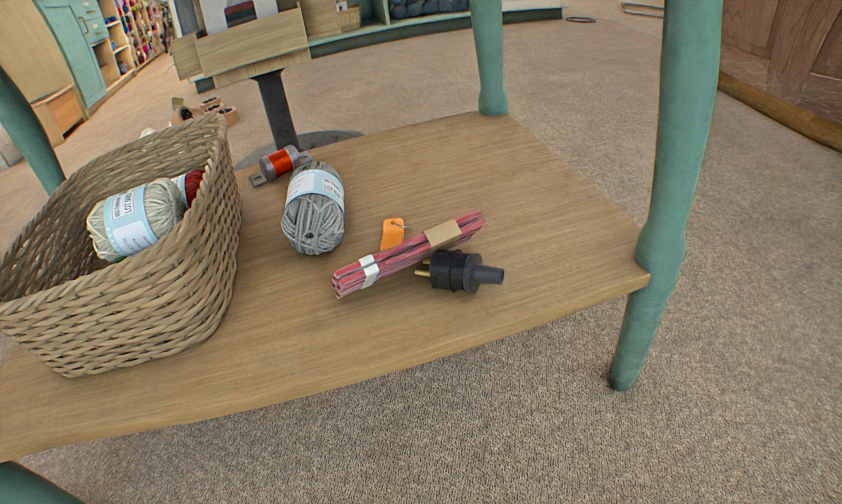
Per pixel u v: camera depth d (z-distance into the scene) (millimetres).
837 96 906
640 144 1067
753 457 424
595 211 501
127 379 382
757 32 1073
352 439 552
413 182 599
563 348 622
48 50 2156
